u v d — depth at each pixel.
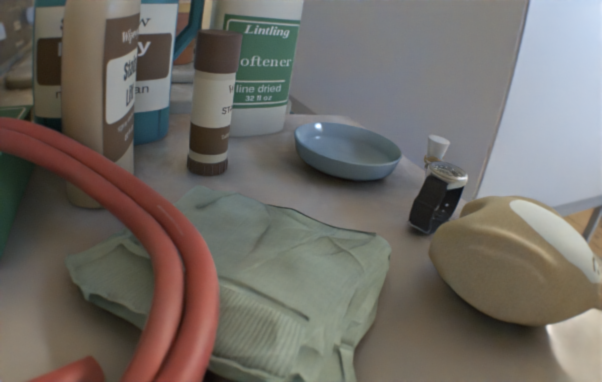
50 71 0.338
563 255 0.220
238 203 0.305
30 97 0.517
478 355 0.230
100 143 0.280
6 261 0.222
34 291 0.208
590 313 0.276
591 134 0.871
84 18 0.234
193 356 0.151
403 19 0.853
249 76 0.459
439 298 0.279
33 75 0.344
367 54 0.985
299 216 0.296
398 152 0.450
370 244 0.272
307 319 0.202
